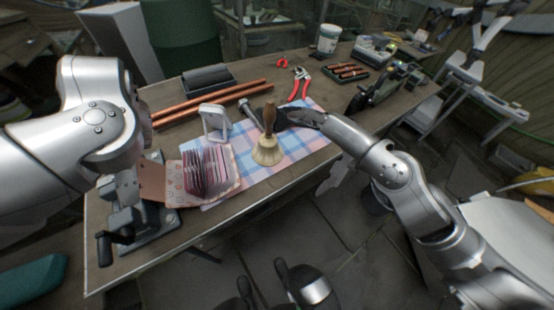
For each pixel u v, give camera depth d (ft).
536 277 1.595
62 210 1.930
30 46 2.883
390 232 3.523
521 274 0.408
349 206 3.842
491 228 1.915
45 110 3.566
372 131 1.623
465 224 0.466
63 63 0.296
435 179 4.476
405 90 2.220
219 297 2.645
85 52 5.058
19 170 0.220
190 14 2.250
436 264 0.522
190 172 0.997
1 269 1.818
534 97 4.587
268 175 1.240
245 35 3.064
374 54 2.377
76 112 0.288
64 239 2.053
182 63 2.719
